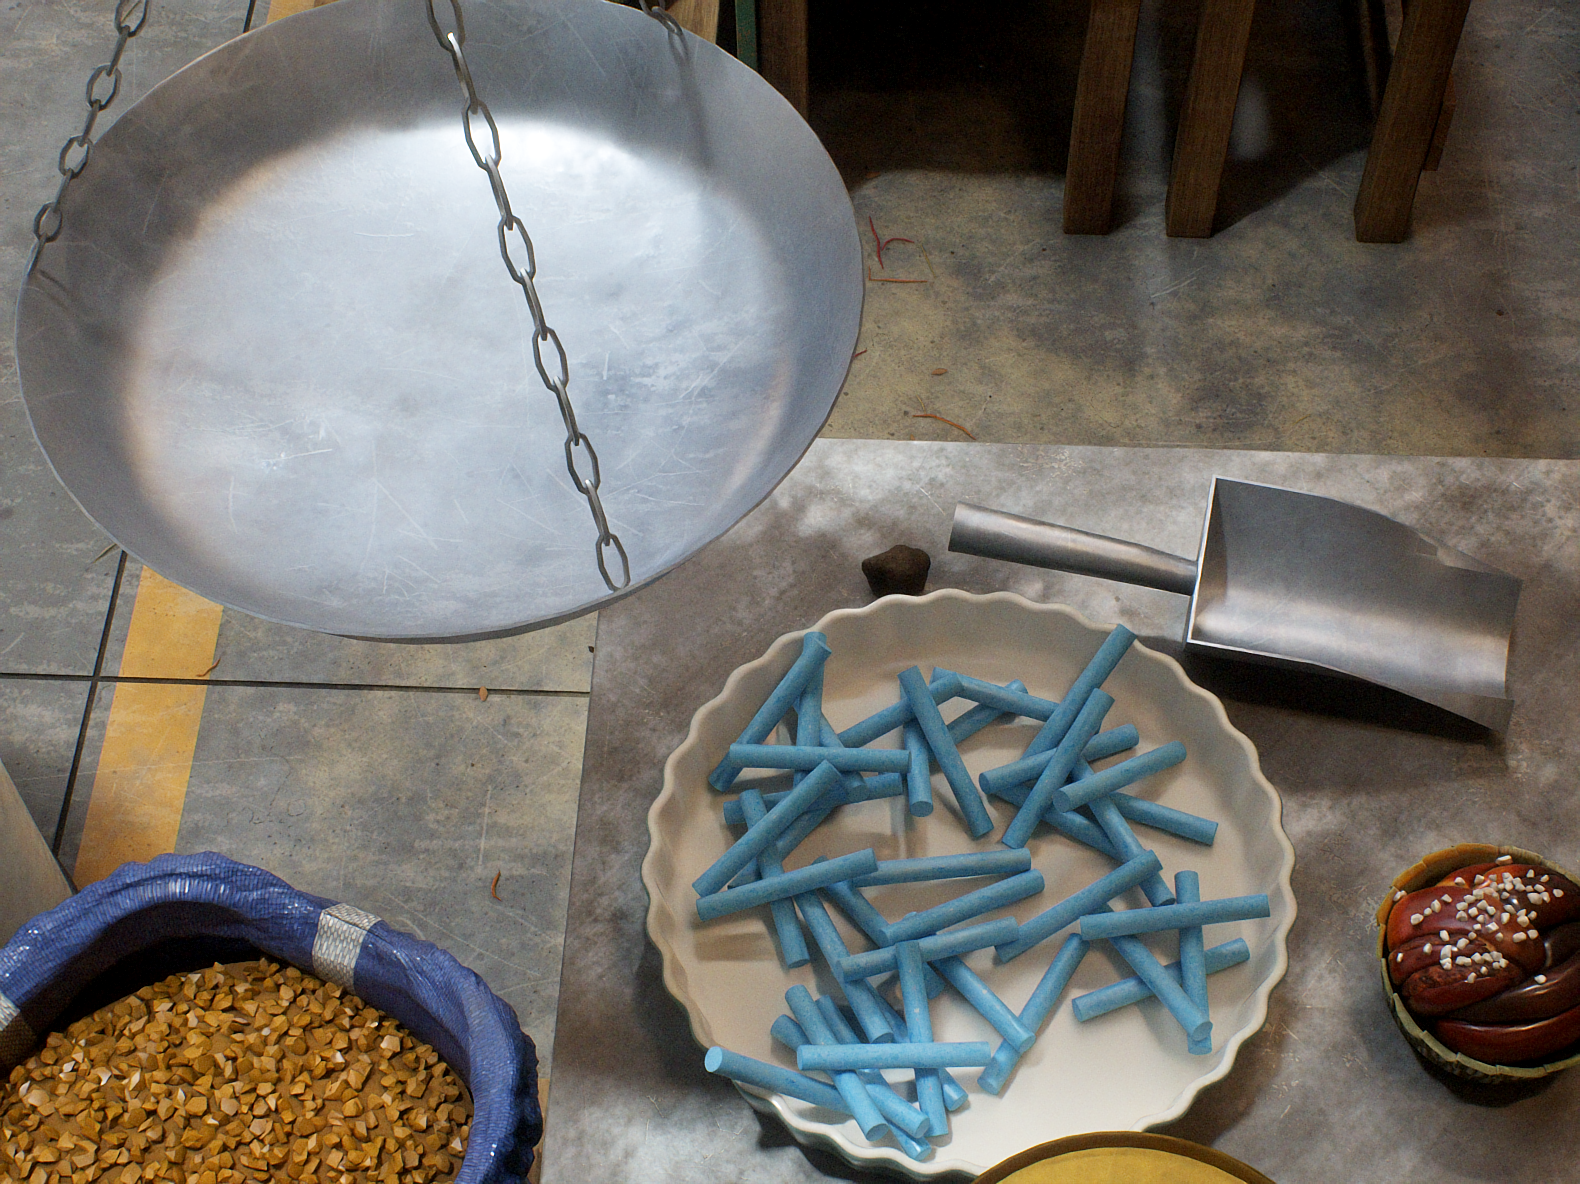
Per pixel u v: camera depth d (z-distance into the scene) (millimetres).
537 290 949
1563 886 1039
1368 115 2544
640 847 1111
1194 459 1230
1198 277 2425
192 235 943
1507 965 1009
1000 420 2329
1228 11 2205
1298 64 2585
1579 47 2597
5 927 1822
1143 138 2528
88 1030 1505
